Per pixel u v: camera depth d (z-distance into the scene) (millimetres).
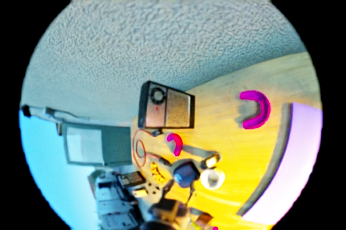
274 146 76
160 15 75
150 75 227
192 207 167
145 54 153
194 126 208
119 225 1161
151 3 53
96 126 1623
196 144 198
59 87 159
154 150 334
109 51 124
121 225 1197
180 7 62
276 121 79
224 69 195
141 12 66
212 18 73
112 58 144
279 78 70
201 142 189
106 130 1768
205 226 87
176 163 239
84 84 205
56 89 159
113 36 95
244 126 123
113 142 1858
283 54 65
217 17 69
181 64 189
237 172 117
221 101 163
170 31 105
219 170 135
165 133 290
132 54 147
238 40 100
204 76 236
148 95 137
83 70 147
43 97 142
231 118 145
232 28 80
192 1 50
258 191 71
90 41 83
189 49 144
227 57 152
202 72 218
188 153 212
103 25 66
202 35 109
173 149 254
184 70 212
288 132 57
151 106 140
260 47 92
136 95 349
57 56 59
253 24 52
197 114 205
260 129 101
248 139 116
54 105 279
